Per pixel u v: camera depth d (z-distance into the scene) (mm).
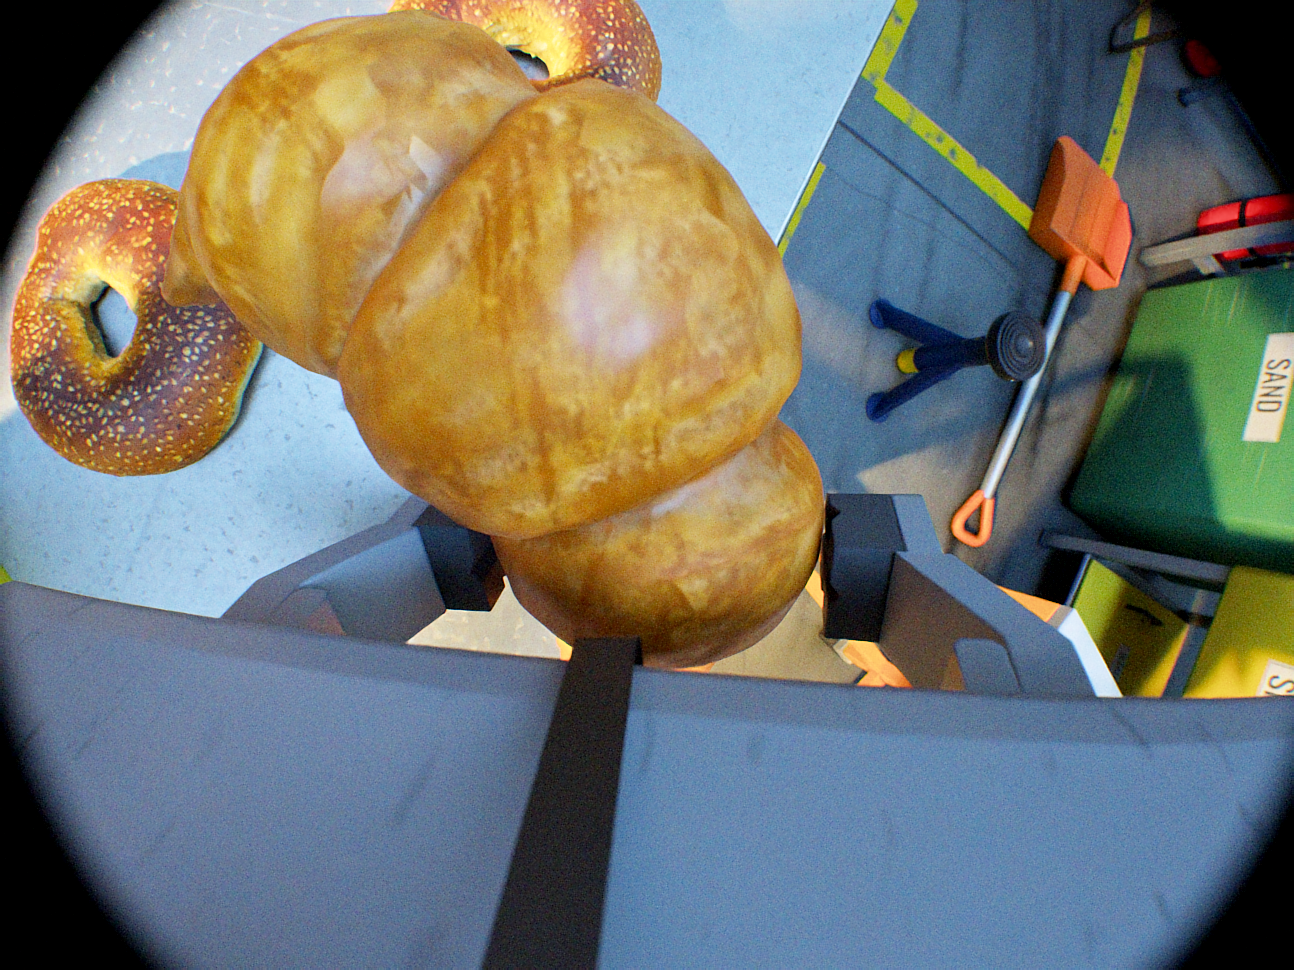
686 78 250
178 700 55
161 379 180
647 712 52
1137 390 1292
